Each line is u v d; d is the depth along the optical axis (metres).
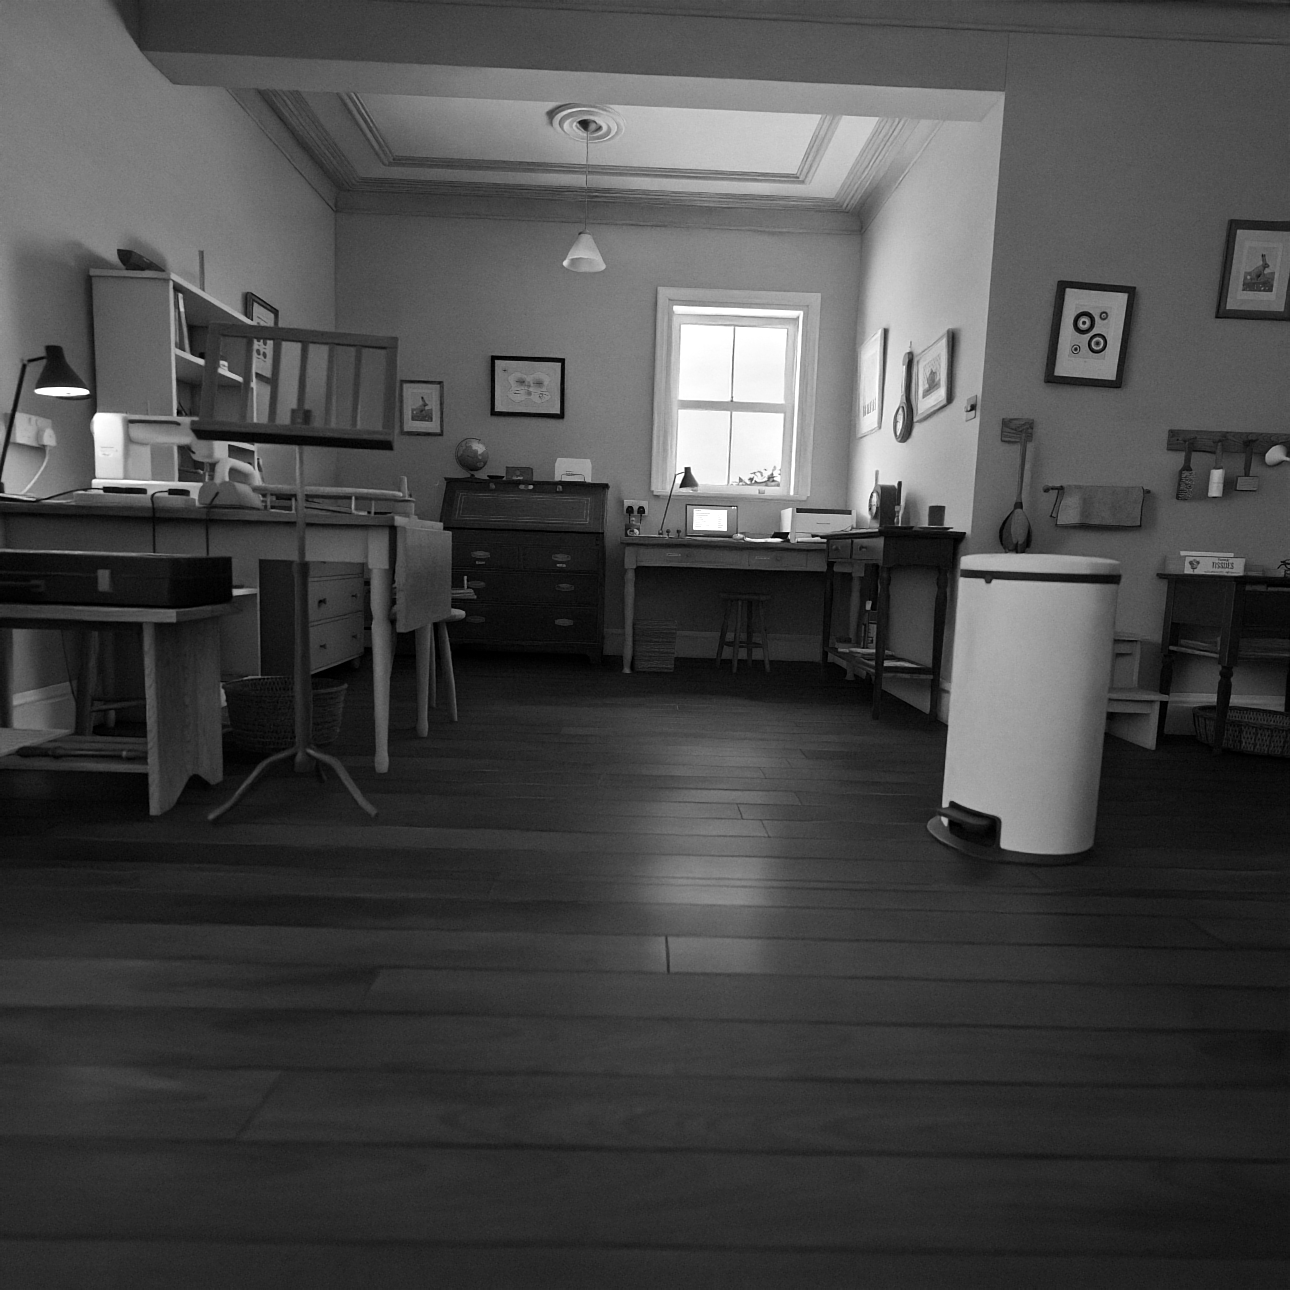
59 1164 0.859
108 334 2.746
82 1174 0.846
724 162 4.334
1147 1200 0.861
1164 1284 0.761
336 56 2.995
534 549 4.680
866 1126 0.959
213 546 2.296
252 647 3.470
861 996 1.244
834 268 4.994
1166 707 3.227
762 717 3.365
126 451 2.430
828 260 4.988
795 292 4.982
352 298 4.962
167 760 1.965
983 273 3.189
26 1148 0.879
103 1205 0.808
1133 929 1.507
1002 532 3.211
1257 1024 1.204
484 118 3.973
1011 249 3.114
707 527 4.903
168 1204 0.812
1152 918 1.558
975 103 3.134
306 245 4.513
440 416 5.031
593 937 1.403
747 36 3.013
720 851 1.830
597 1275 0.749
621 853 1.797
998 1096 1.021
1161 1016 1.217
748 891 1.618
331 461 4.987
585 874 1.674
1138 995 1.275
